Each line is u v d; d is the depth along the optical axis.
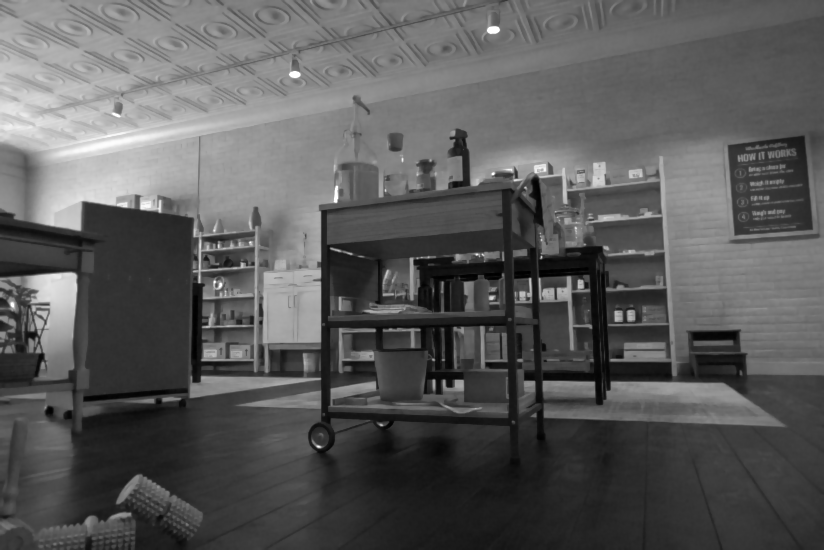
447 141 6.269
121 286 3.002
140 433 2.370
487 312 1.757
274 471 1.648
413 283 5.955
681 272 5.258
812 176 4.905
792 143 4.992
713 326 5.120
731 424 2.322
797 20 5.058
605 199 5.574
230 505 1.317
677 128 5.378
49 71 6.173
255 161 7.263
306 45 5.702
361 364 6.427
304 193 6.934
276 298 6.579
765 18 5.135
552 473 1.567
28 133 7.985
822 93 4.952
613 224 5.408
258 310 6.708
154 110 7.263
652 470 1.581
